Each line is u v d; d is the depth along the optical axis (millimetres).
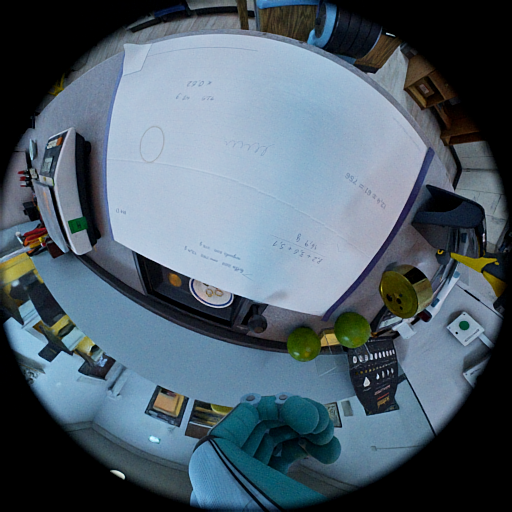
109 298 194
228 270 161
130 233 149
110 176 104
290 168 98
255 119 78
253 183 109
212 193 116
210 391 144
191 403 1678
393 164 73
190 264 163
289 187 107
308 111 68
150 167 102
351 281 153
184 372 158
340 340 161
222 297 271
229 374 184
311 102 63
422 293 77
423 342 153
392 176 80
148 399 1321
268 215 122
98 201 130
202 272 168
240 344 243
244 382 177
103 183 106
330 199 107
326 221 118
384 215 102
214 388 152
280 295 175
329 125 72
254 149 93
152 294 257
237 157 97
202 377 163
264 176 104
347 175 92
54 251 120
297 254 140
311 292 168
